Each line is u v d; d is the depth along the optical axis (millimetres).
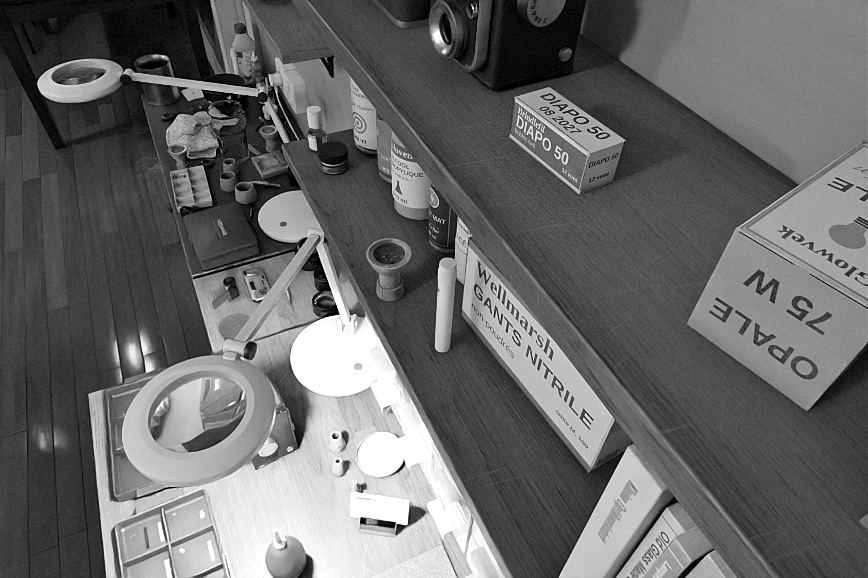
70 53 3644
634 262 322
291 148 913
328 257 956
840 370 238
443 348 647
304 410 1081
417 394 615
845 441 251
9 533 1675
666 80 452
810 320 239
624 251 328
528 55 433
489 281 601
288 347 1177
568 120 363
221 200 1532
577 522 528
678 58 436
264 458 986
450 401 610
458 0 418
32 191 2720
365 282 723
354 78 488
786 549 219
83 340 2147
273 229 1438
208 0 2909
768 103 382
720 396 264
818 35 341
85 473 1803
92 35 3821
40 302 2264
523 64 437
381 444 1036
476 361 646
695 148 401
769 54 371
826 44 339
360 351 1150
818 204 259
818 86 350
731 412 259
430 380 627
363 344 1163
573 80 462
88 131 3068
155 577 875
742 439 250
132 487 968
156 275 2381
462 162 382
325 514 951
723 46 399
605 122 421
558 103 377
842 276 230
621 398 268
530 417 600
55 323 2197
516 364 611
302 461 1012
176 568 880
